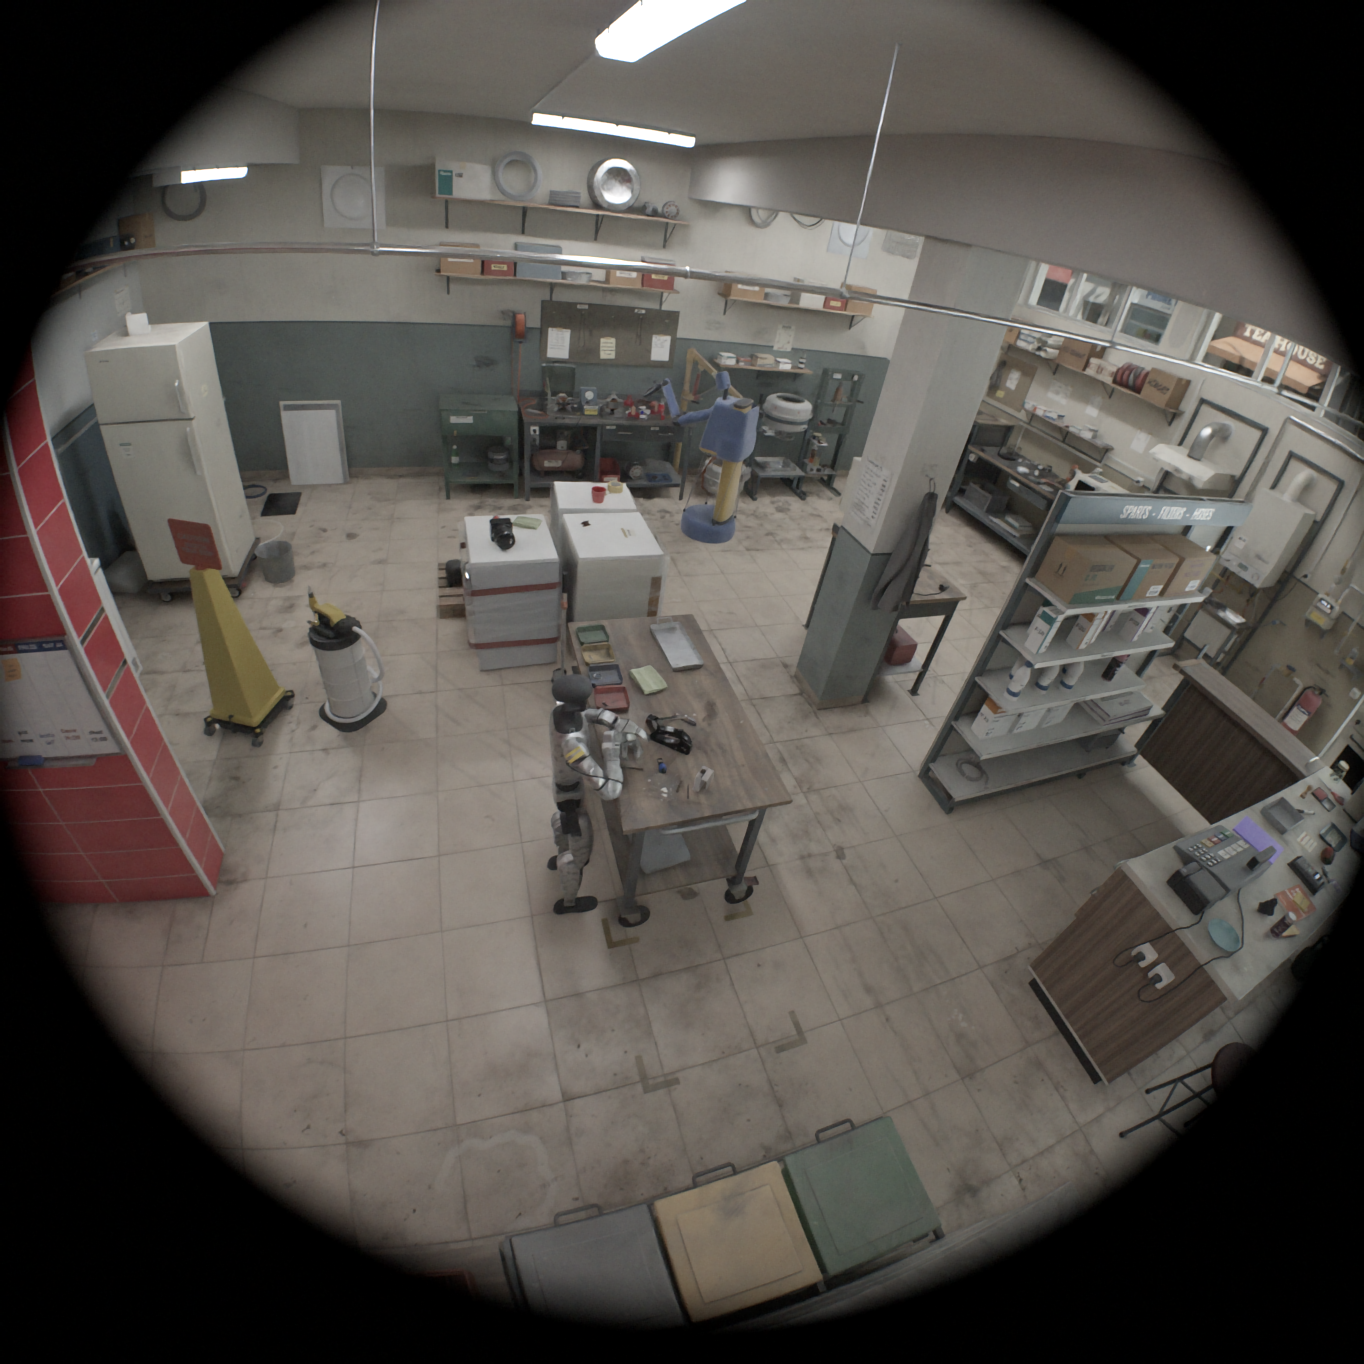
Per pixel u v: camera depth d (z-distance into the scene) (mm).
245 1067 2033
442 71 2693
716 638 4744
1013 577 6361
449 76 2836
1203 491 5155
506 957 2605
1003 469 6640
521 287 5643
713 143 4855
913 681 4647
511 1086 2190
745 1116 2215
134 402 3320
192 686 3556
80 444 3807
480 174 4750
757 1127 2186
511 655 4061
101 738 1934
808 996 2643
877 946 2879
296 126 4243
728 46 1788
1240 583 4905
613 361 6306
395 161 4719
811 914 2981
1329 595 4108
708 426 5482
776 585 5530
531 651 4097
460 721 3690
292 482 5830
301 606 4348
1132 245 1851
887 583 3613
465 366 5904
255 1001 2246
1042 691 3263
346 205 4776
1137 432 5713
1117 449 5945
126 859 2288
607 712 2457
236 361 5196
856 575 3681
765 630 4925
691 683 2955
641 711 2752
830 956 2812
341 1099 2033
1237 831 2458
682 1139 2126
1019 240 2289
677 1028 2464
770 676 4456
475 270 5214
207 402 3741
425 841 3005
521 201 5211
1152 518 2980
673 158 5358
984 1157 2136
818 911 2999
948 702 4496
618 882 2985
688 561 5663
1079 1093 2355
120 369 3186
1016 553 6880
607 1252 1360
